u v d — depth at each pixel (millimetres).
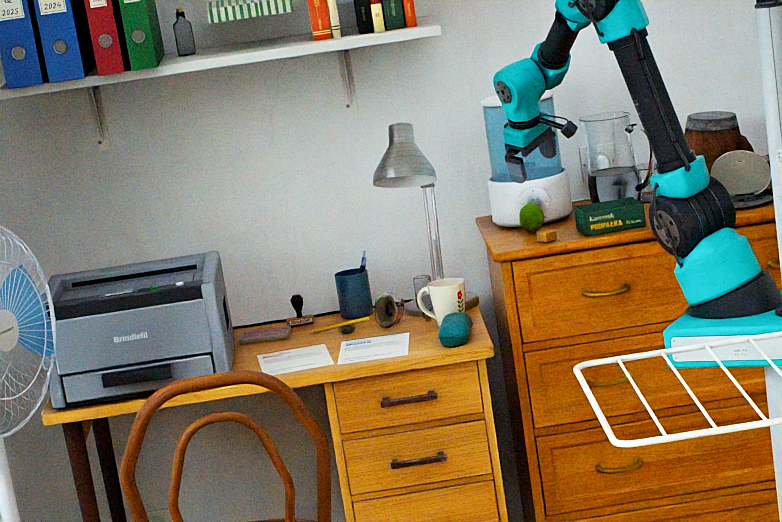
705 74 5017
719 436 4788
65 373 4483
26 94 4624
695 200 4190
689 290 4234
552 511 4794
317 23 4691
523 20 4941
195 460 5156
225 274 5037
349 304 4961
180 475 4131
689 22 4979
